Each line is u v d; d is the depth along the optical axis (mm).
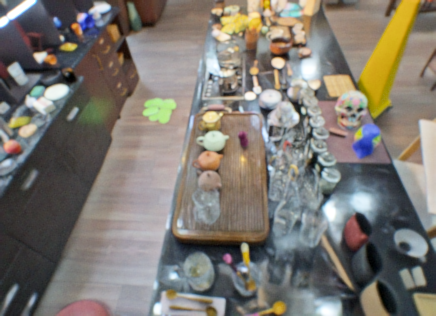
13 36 1848
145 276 1791
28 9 2075
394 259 956
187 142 1411
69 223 1914
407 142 2380
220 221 1042
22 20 2145
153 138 2650
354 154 1273
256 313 864
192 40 3944
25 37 2224
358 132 1241
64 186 1858
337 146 1313
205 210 1085
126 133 2728
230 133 1354
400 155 2120
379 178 1180
